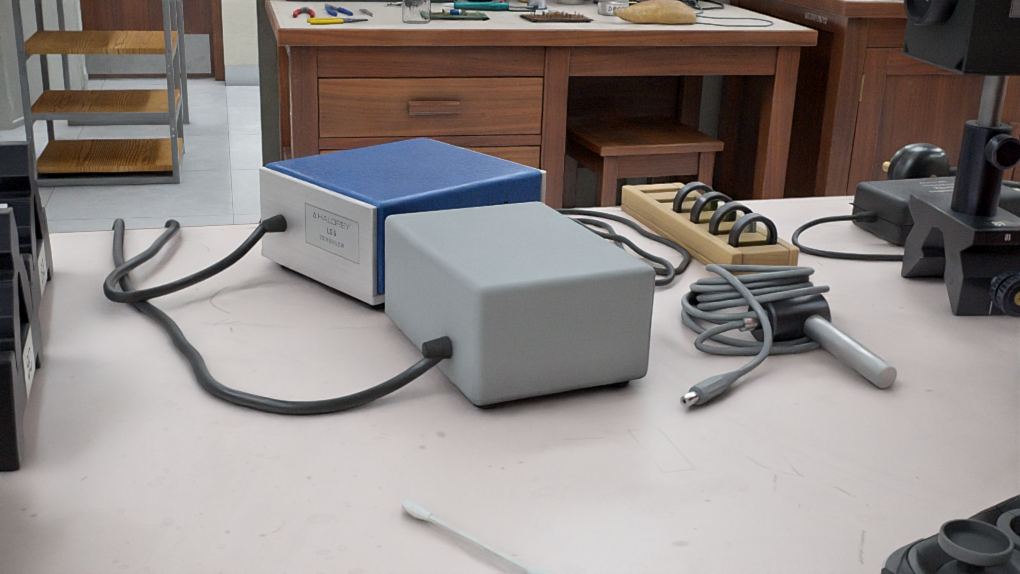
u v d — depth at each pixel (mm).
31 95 5102
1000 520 389
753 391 554
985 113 653
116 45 4077
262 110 3083
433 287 545
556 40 2530
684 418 524
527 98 2587
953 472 485
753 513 449
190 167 4425
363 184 644
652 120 3042
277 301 645
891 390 560
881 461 492
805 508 453
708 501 456
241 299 646
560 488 462
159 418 507
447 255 539
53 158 4225
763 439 507
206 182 4230
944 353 606
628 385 556
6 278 477
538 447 494
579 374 534
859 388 561
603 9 2783
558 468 477
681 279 702
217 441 489
